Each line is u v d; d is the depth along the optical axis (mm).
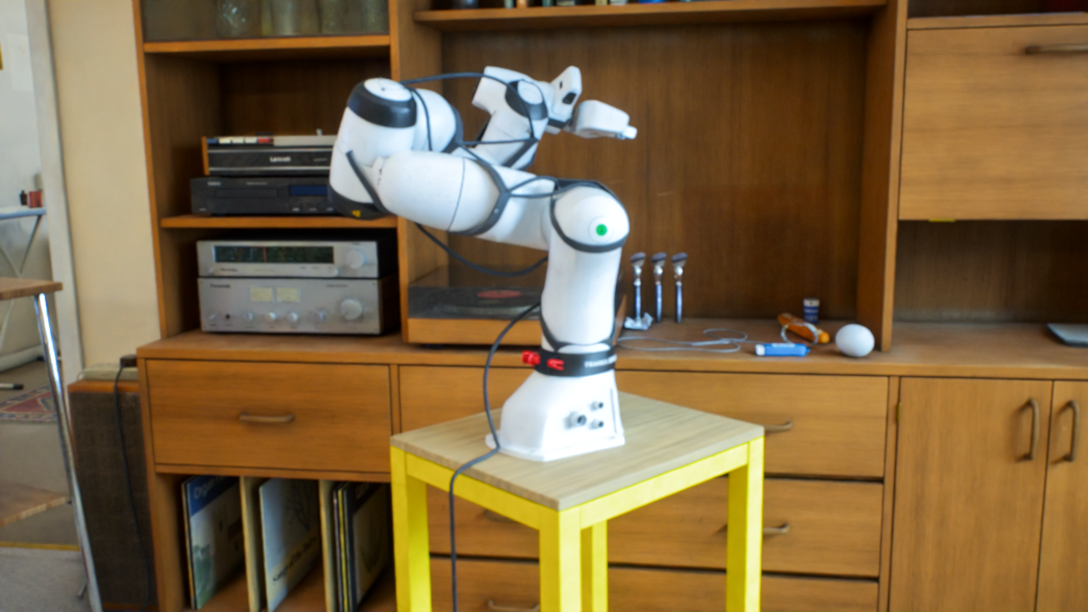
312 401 2098
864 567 1972
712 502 1998
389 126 1392
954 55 1870
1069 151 1868
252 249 2219
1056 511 1893
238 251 2226
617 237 1376
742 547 1567
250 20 2434
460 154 1726
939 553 1943
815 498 1963
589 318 1455
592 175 2368
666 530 2024
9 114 5168
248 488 2235
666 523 2021
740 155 2305
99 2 2511
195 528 2285
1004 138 1882
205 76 2392
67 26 2536
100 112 2564
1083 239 2219
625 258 2391
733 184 2319
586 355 1461
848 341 1926
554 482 1317
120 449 2389
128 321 2658
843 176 2277
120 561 2443
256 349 2103
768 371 1931
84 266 2649
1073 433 1828
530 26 2272
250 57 2296
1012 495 1901
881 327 1990
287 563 2370
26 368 5192
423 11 2212
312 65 2429
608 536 2046
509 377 2019
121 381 2414
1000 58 1858
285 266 2201
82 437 2396
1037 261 2243
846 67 2234
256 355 2098
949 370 1876
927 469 1918
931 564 1949
